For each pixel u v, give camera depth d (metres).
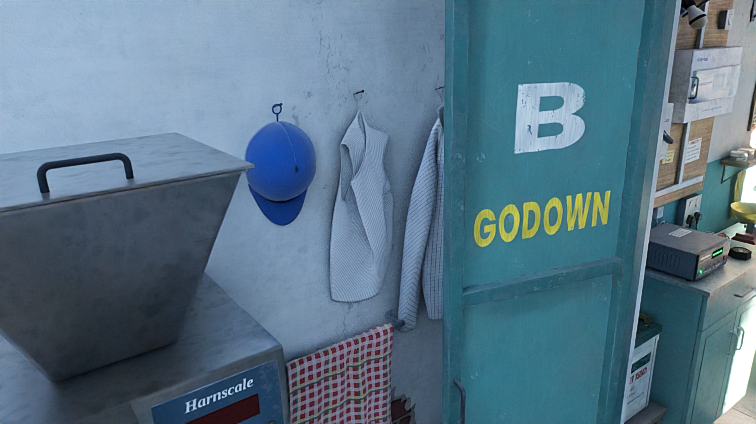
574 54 1.094
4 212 0.627
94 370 0.845
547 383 1.339
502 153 1.100
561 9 1.054
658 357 2.299
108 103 1.038
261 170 1.197
